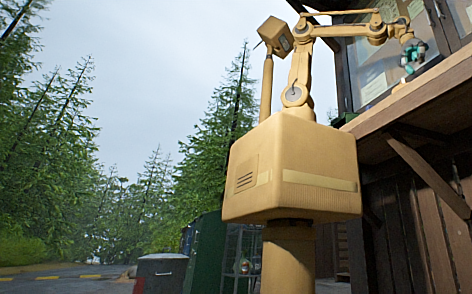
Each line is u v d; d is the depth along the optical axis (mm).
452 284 990
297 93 1057
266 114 1196
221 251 3171
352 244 1424
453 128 1045
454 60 701
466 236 983
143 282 2011
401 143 941
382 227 1346
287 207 692
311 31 1228
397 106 847
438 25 1182
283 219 828
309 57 1188
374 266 1328
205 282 2971
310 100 1085
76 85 25235
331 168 832
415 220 1187
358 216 831
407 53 1051
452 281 992
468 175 1025
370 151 1266
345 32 1172
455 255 1003
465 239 984
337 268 5314
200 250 3075
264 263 782
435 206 1117
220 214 3335
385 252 1295
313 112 1041
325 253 6232
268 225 834
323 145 850
